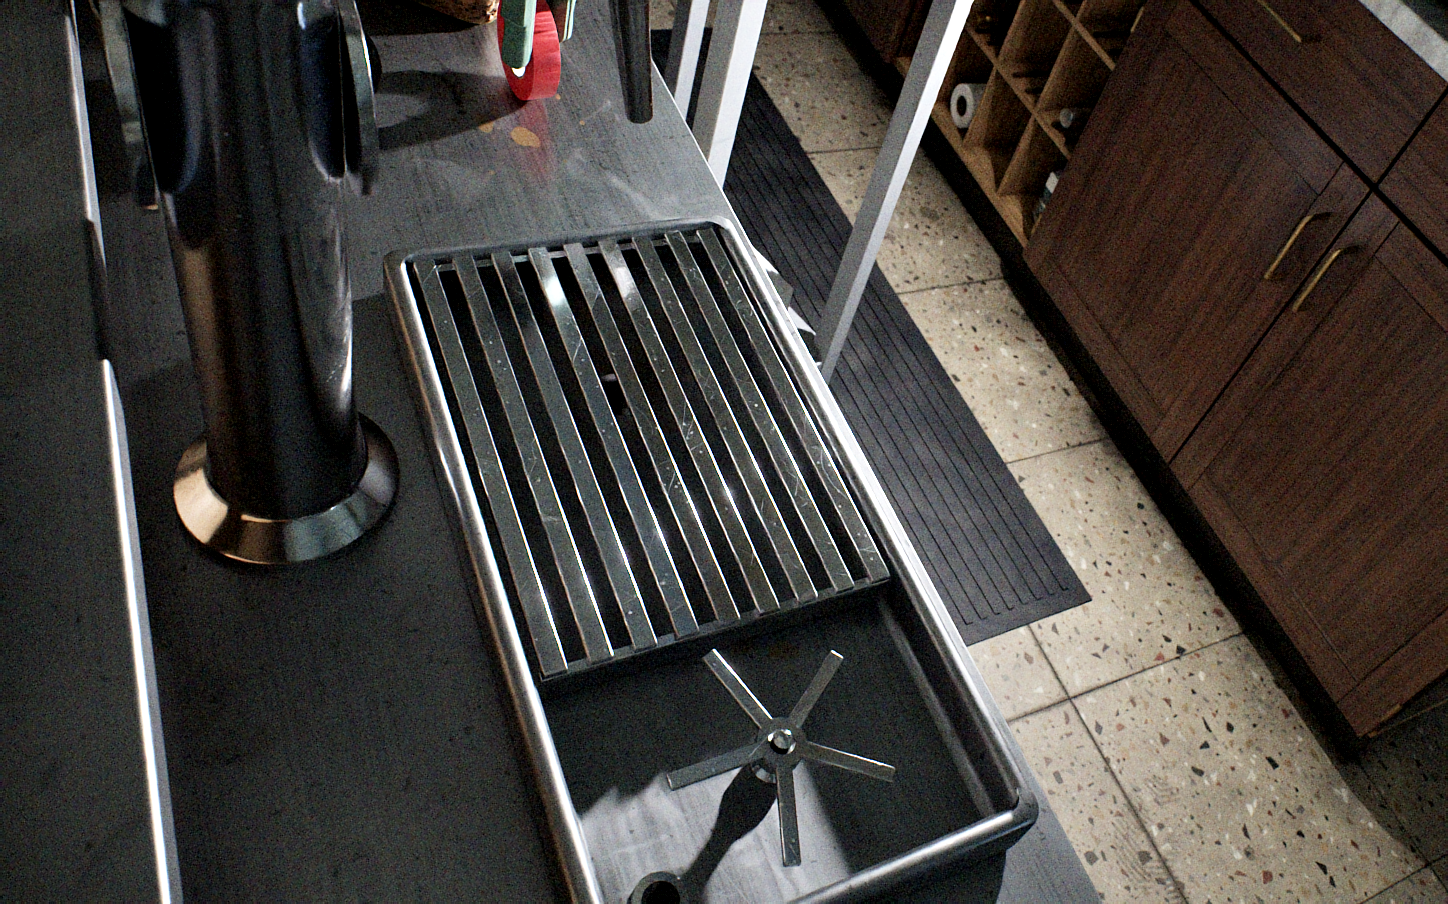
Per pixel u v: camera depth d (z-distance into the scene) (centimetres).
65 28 52.9
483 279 72.2
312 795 51.6
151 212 42.3
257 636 55.5
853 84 261.4
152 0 37.6
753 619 60.2
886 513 70.7
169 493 58.9
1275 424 175.0
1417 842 172.7
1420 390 153.0
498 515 59.5
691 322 75.6
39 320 42.8
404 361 66.8
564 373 70.0
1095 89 218.5
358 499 59.6
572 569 58.6
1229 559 193.2
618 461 63.7
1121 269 198.9
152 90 40.5
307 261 47.1
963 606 177.2
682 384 72.0
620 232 75.3
